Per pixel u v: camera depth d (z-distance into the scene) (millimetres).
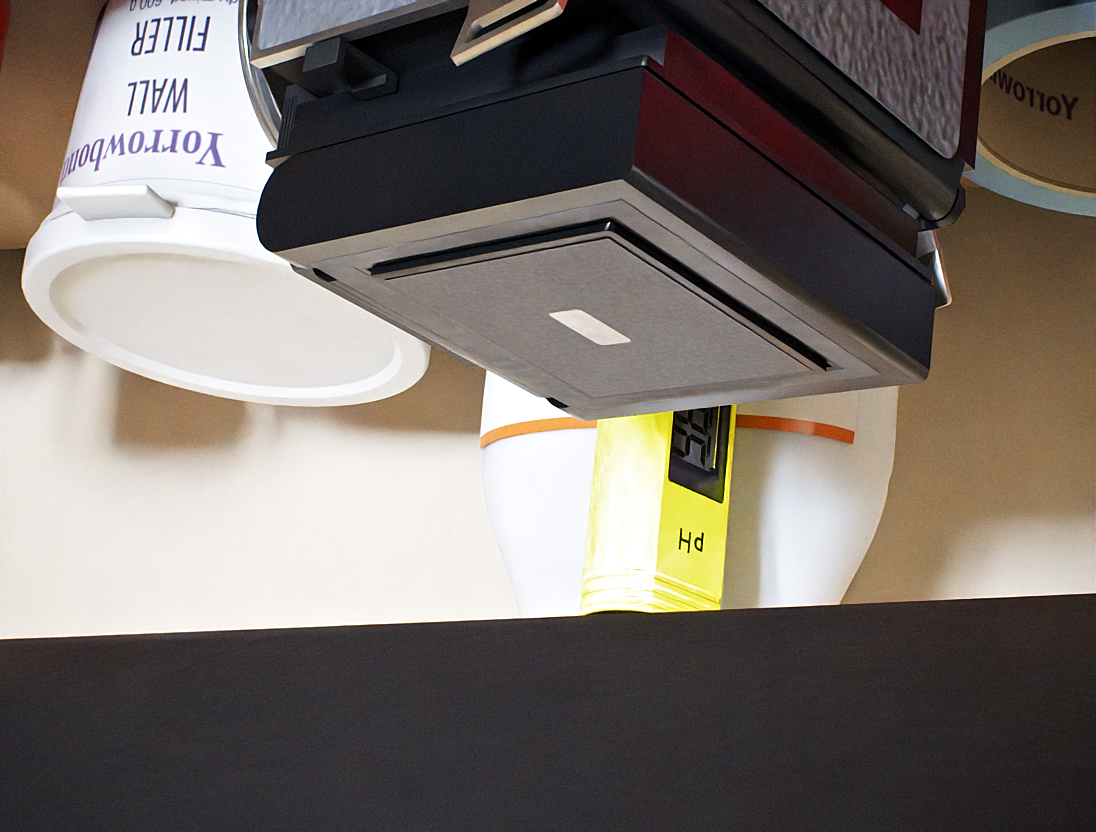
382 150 299
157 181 530
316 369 597
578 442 511
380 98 310
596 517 459
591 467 508
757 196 285
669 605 450
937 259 331
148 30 548
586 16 286
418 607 682
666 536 451
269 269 528
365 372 594
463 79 299
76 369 765
